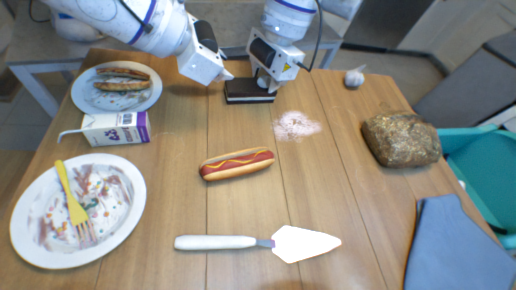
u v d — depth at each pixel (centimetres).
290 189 45.4
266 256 37.5
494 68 142.3
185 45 38.8
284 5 40.0
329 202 45.4
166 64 59.3
